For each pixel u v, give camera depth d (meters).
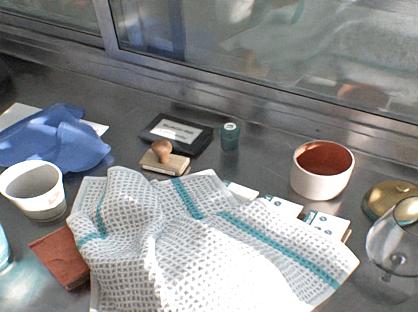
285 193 0.853
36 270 0.766
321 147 0.841
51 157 0.891
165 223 0.798
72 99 1.015
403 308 0.717
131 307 0.645
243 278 0.638
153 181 0.857
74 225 0.756
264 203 0.796
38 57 1.026
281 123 0.890
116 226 0.776
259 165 0.894
